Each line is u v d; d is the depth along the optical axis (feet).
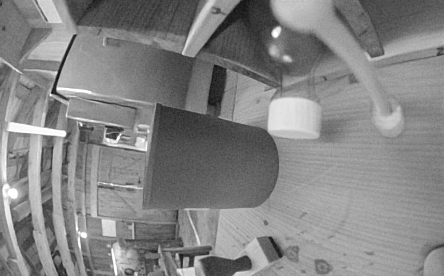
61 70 0.544
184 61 0.844
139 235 10.986
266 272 0.440
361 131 0.283
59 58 2.315
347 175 0.301
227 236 0.699
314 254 0.319
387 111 0.165
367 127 0.270
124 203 10.643
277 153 0.519
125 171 10.872
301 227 0.383
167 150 0.359
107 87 0.663
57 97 0.540
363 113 0.281
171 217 12.275
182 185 0.379
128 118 0.736
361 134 0.283
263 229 0.512
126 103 0.722
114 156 10.523
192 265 6.631
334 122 0.353
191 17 0.348
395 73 0.200
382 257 0.165
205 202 0.434
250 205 0.534
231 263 0.402
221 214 0.785
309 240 0.347
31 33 0.868
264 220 0.518
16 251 1.327
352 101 0.308
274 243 0.444
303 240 0.363
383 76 0.229
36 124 3.319
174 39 0.331
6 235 1.223
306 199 0.393
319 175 0.372
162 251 5.414
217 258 0.398
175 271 4.489
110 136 0.928
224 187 0.429
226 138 0.449
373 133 0.255
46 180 7.573
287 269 0.374
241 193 0.463
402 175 0.181
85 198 9.217
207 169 0.400
